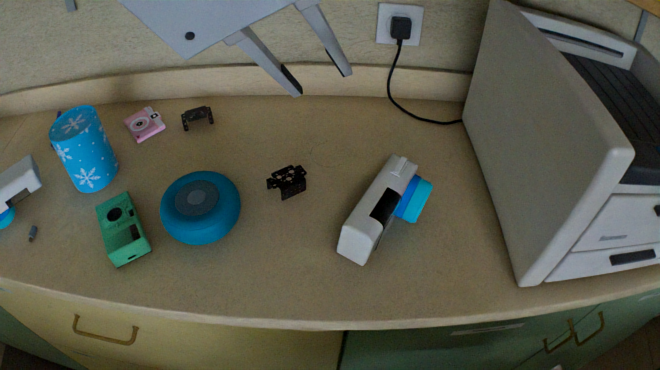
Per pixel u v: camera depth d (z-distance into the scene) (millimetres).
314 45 683
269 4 199
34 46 640
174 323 504
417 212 497
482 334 524
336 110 715
